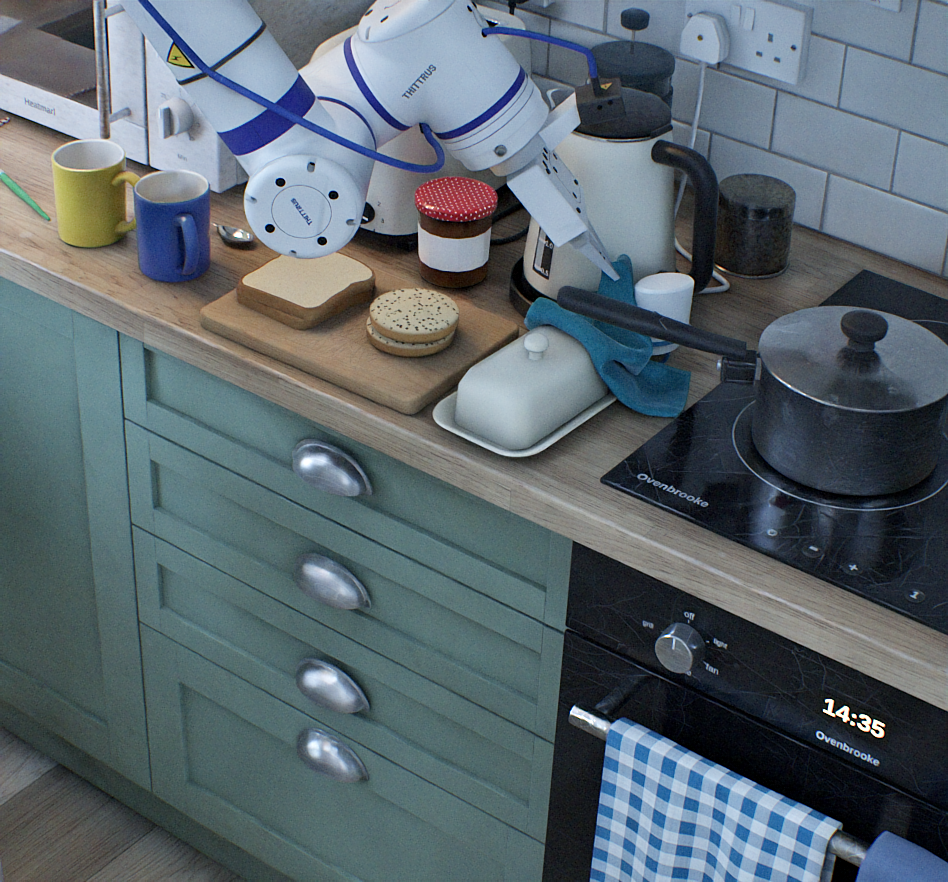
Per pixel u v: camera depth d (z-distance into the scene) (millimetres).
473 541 1935
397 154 2068
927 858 1646
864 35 2075
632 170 1925
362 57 1751
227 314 1982
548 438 1833
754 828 1725
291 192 1646
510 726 2012
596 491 1784
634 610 1791
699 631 1753
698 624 1750
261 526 2129
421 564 1988
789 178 2215
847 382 1744
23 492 2389
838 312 1850
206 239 2062
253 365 1944
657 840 1803
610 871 1877
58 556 2403
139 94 2217
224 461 2105
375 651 2095
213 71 1606
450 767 2102
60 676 2527
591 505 1765
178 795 2464
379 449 1885
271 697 2244
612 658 1835
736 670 1746
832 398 1732
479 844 2131
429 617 2026
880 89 2093
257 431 2062
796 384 1749
